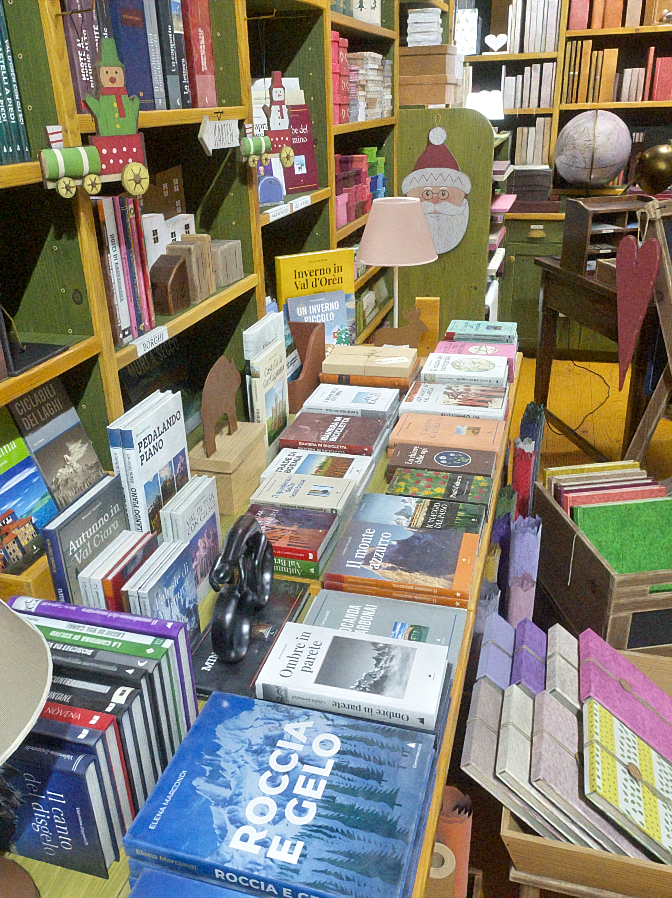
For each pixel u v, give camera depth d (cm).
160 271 144.1
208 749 85.4
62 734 75.9
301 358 216.5
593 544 152.9
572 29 371.7
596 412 353.9
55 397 118.5
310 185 219.7
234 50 158.5
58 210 110.2
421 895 76.9
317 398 188.8
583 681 121.2
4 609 65.0
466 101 380.7
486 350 215.0
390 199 226.3
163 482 119.4
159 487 118.2
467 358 207.2
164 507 114.7
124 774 81.8
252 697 101.7
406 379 198.2
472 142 301.2
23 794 77.1
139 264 131.2
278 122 164.8
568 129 372.4
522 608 145.1
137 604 97.5
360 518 137.4
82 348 113.2
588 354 420.6
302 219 234.5
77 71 109.0
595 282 257.1
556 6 369.2
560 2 368.4
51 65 101.5
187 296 148.7
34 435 112.9
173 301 144.2
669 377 165.5
